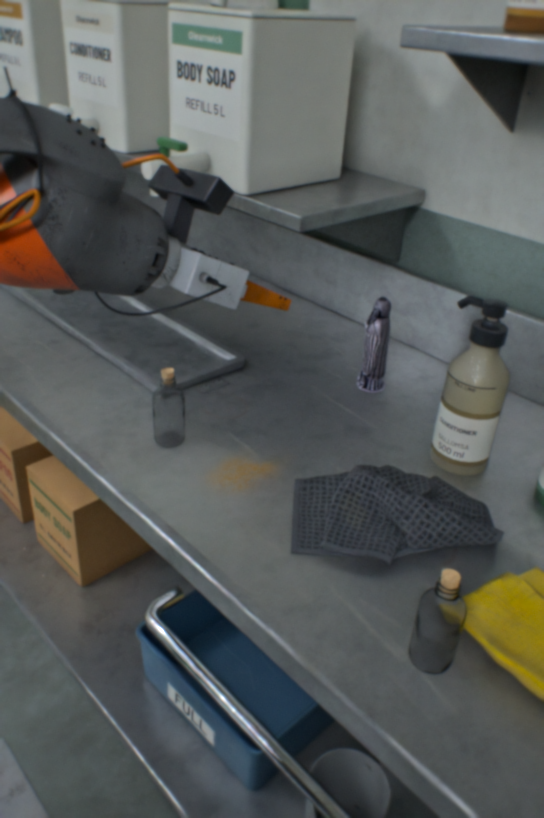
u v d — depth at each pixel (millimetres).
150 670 1304
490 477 852
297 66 925
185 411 945
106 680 1332
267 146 947
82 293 1263
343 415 958
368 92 1077
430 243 1082
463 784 519
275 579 687
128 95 1100
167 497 786
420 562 718
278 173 982
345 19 952
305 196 978
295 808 1145
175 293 1297
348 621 646
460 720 564
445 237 1058
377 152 1100
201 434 899
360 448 891
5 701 1532
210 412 946
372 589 682
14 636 1683
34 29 1247
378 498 758
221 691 636
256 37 862
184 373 1027
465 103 966
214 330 1168
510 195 960
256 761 1109
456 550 737
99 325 1152
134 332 1136
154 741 1231
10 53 1316
